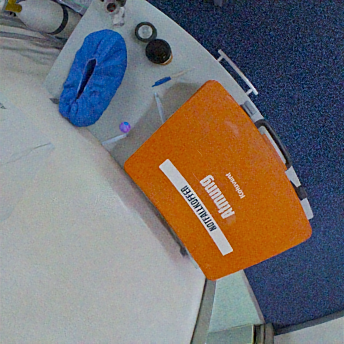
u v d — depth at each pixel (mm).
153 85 490
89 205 546
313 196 684
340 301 685
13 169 238
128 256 543
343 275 641
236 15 493
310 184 674
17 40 857
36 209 460
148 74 483
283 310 1069
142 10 369
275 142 324
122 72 497
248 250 427
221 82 372
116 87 540
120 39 436
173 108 498
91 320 418
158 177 508
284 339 1033
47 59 883
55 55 969
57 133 614
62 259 441
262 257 405
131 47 460
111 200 601
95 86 537
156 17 363
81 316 411
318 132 522
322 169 585
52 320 380
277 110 643
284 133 674
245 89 709
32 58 810
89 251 484
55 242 450
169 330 518
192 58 382
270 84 597
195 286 669
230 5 476
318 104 453
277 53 475
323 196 633
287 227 331
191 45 361
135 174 546
